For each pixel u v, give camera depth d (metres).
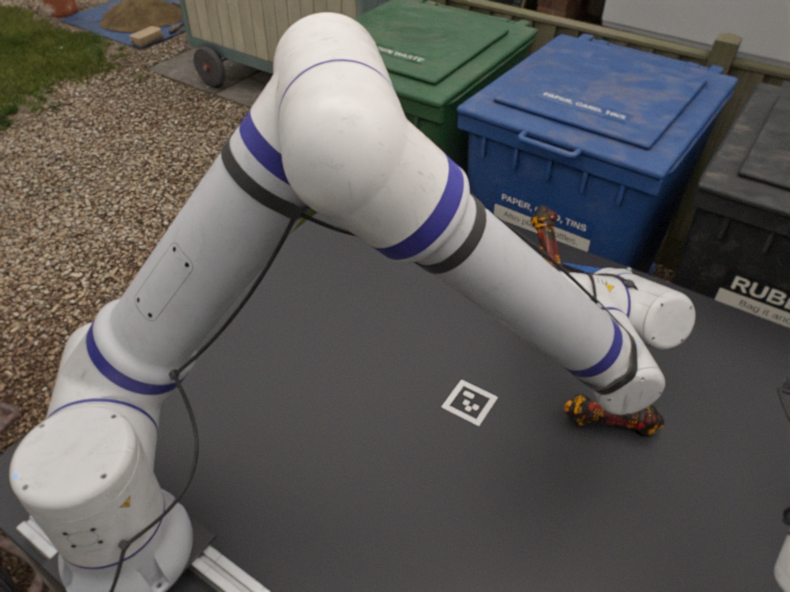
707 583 1.053
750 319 1.500
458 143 2.018
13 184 3.316
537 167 1.752
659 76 1.874
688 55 2.291
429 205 0.650
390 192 0.625
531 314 0.799
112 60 4.439
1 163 3.437
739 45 2.224
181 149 3.553
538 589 1.045
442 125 1.883
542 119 1.710
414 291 1.567
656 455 1.230
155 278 0.857
